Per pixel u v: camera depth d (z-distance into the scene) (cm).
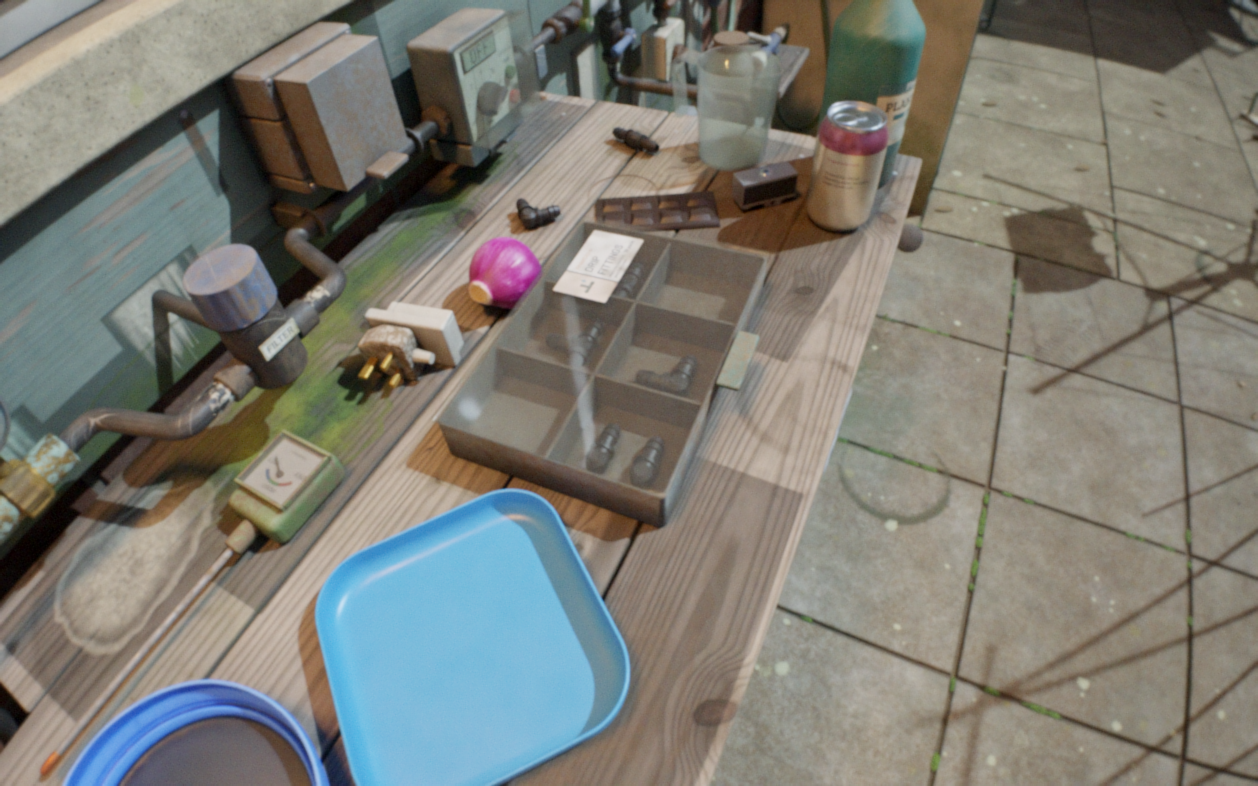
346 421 55.9
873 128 57.8
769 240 66.7
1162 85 256.4
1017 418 151.5
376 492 50.9
